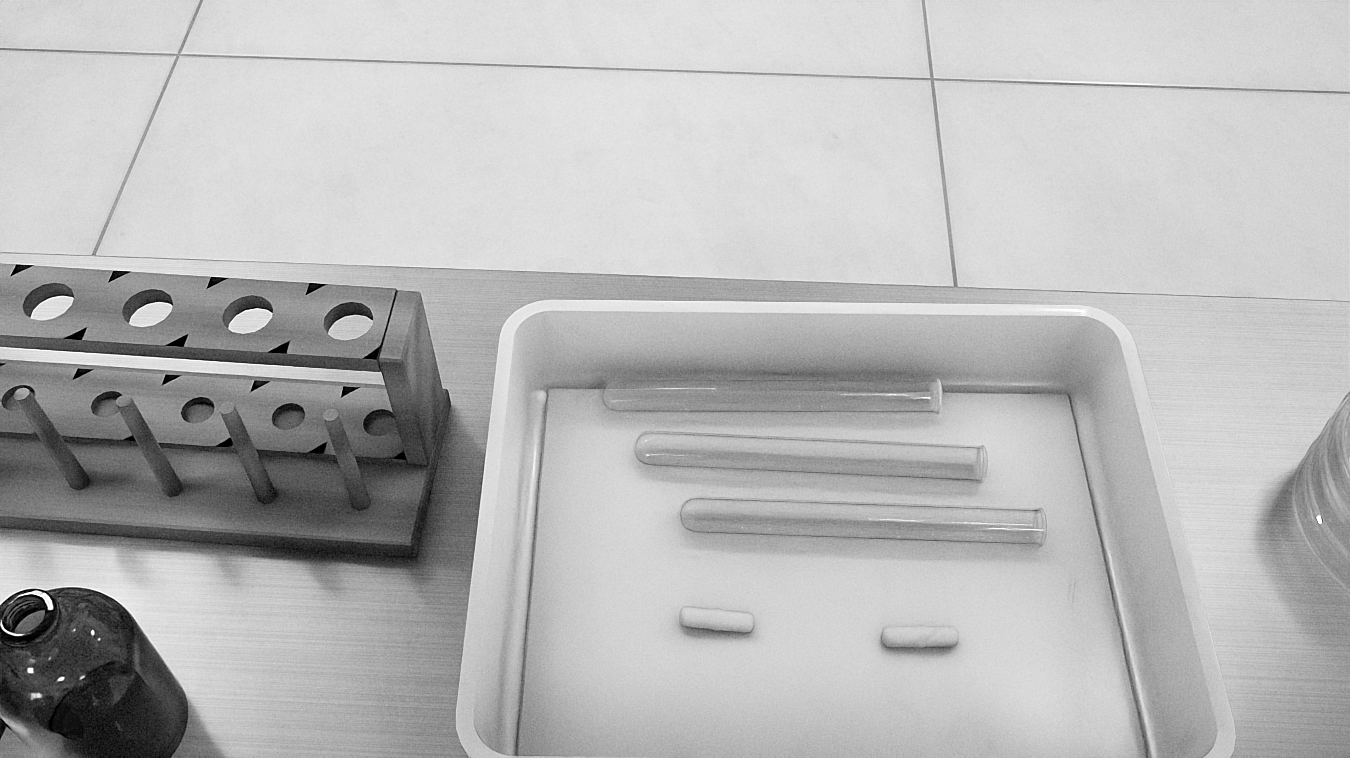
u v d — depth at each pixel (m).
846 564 0.537
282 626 0.523
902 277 0.904
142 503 0.544
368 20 1.072
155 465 0.528
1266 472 0.569
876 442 0.573
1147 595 0.514
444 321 0.620
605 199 0.948
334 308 0.514
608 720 0.496
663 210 0.942
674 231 0.929
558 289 0.632
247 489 0.548
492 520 0.501
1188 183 0.961
